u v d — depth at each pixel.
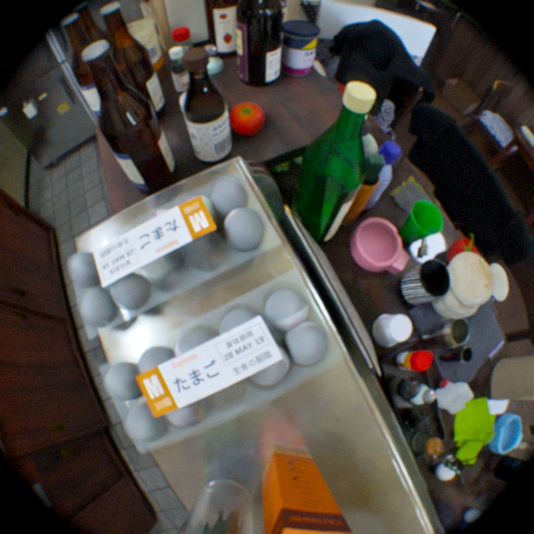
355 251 0.618
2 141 1.365
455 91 1.990
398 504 0.250
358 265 0.633
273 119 0.462
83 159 1.832
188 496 0.254
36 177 1.797
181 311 0.318
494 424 0.517
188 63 0.248
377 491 0.258
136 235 0.271
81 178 1.781
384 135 0.749
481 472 0.476
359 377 0.302
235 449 0.276
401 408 0.538
